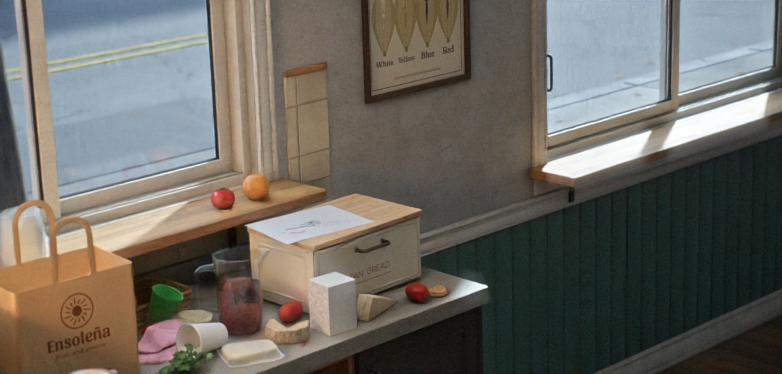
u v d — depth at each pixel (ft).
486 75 17.163
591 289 19.052
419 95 16.498
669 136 19.075
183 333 13.097
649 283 19.858
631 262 19.521
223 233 14.948
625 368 19.789
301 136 15.422
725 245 20.899
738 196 20.914
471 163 17.236
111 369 12.550
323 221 14.266
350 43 15.698
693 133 19.179
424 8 16.324
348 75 15.752
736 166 20.762
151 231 13.800
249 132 15.124
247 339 13.392
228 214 14.218
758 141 20.993
